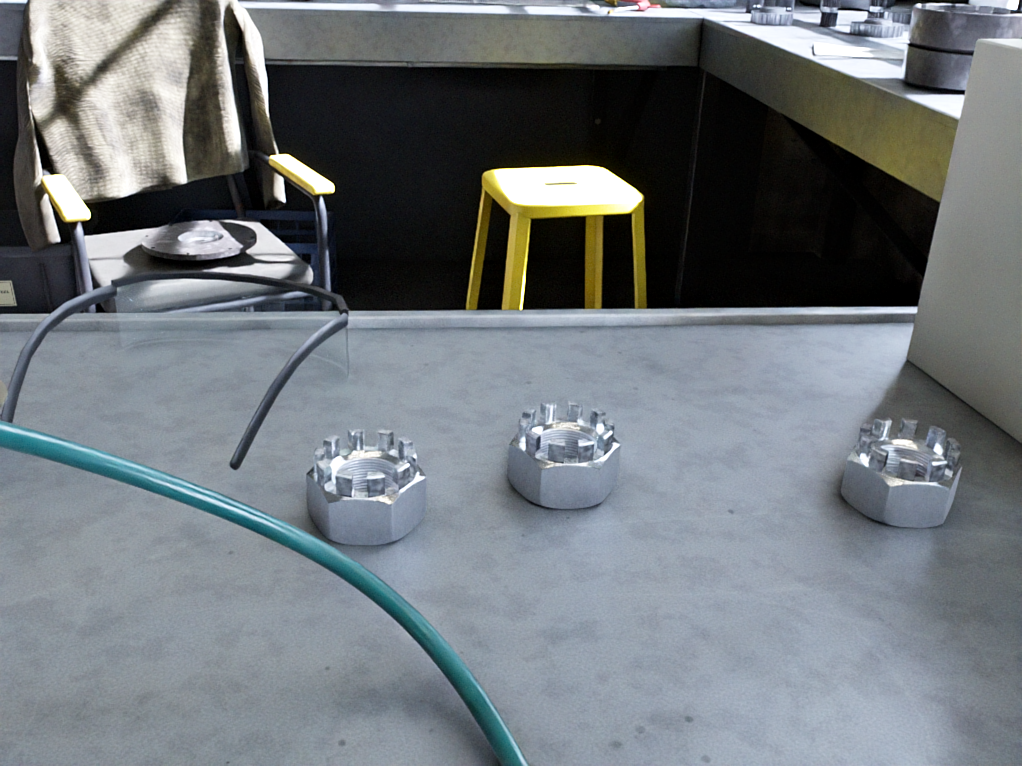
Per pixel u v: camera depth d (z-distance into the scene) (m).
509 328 0.659
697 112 2.657
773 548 0.443
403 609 0.362
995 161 0.542
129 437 0.515
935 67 1.559
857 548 0.445
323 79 3.301
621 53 2.530
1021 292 0.529
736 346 0.644
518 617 0.395
